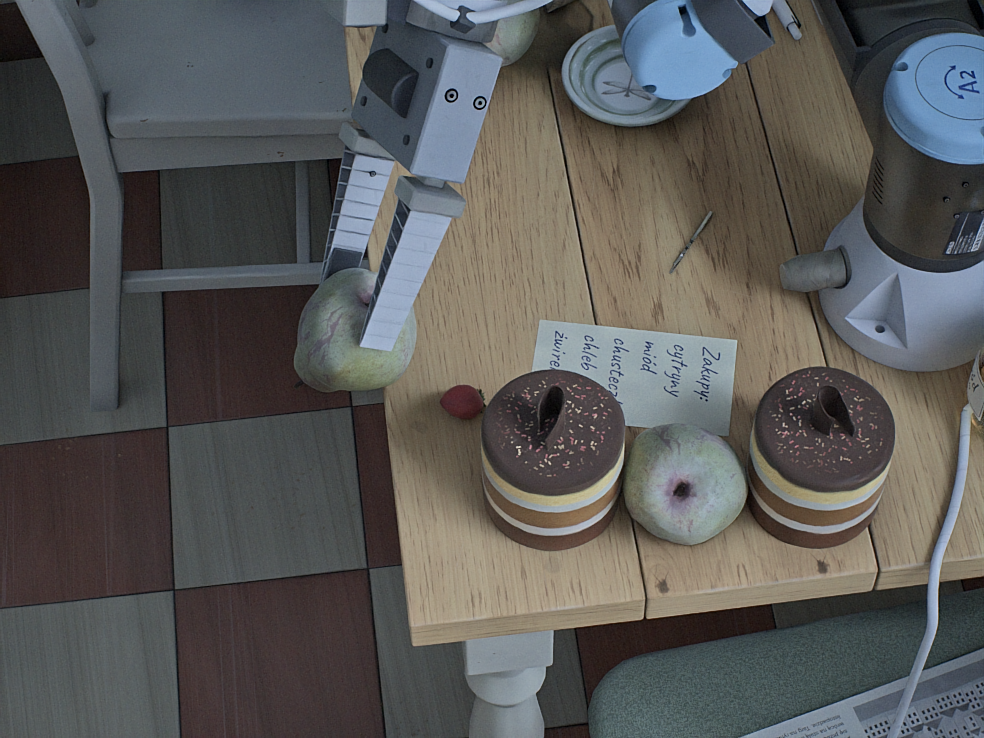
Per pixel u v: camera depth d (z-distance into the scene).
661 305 1.328
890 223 1.223
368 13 1.086
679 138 1.410
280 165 2.388
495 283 1.342
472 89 1.116
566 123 1.421
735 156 1.399
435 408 1.287
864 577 1.217
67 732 1.978
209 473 2.147
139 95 1.839
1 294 2.291
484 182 1.392
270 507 2.121
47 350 2.244
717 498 1.175
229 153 1.880
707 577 1.212
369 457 2.153
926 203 1.188
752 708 1.473
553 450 1.178
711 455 1.182
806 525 1.199
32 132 2.430
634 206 1.376
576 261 1.351
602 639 2.023
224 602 2.058
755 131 1.412
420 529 1.237
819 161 1.395
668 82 1.084
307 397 2.199
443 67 1.105
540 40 1.466
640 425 1.275
